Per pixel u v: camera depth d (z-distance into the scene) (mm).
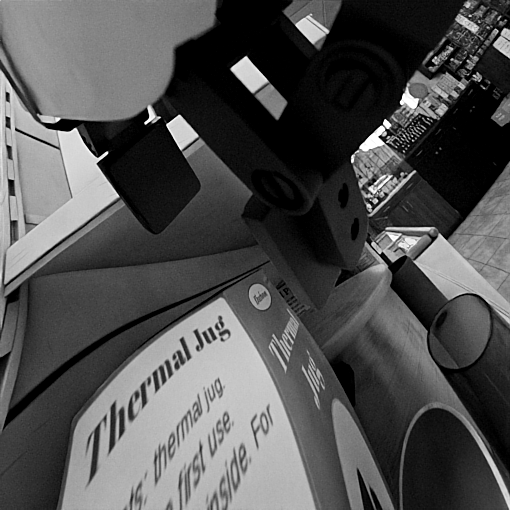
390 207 3262
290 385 146
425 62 4379
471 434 145
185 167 117
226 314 167
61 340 197
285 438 128
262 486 125
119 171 94
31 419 170
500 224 2115
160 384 151
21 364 175
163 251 359
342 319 263
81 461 147
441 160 3376
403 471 158
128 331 250
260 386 139
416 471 156
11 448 162
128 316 264
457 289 375
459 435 149
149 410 147
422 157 3479
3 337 170
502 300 903
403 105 4214
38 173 308
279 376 143
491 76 2810
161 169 108
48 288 214
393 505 179
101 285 267
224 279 544
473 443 143
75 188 245
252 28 50
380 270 335
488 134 3336
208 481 130
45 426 173
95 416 153
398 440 215
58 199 311
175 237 345
